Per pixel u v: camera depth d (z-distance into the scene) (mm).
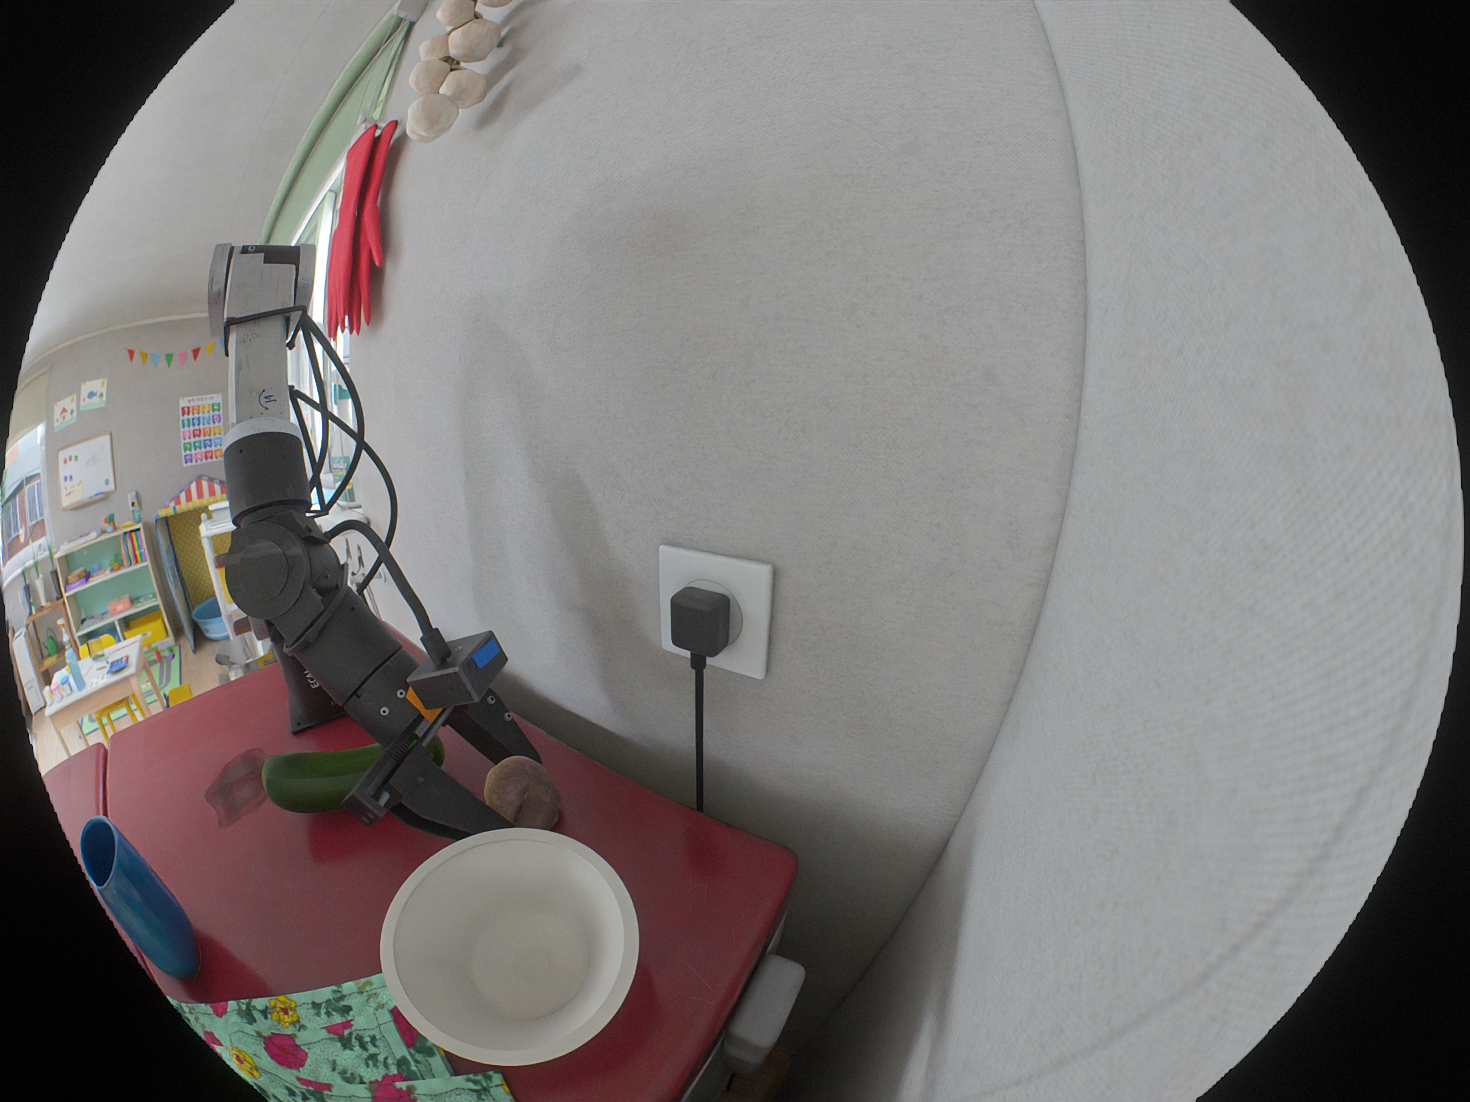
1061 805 112
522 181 279
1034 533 190
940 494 208
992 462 192
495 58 259
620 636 342
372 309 447
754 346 233
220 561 963
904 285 189
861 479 226
